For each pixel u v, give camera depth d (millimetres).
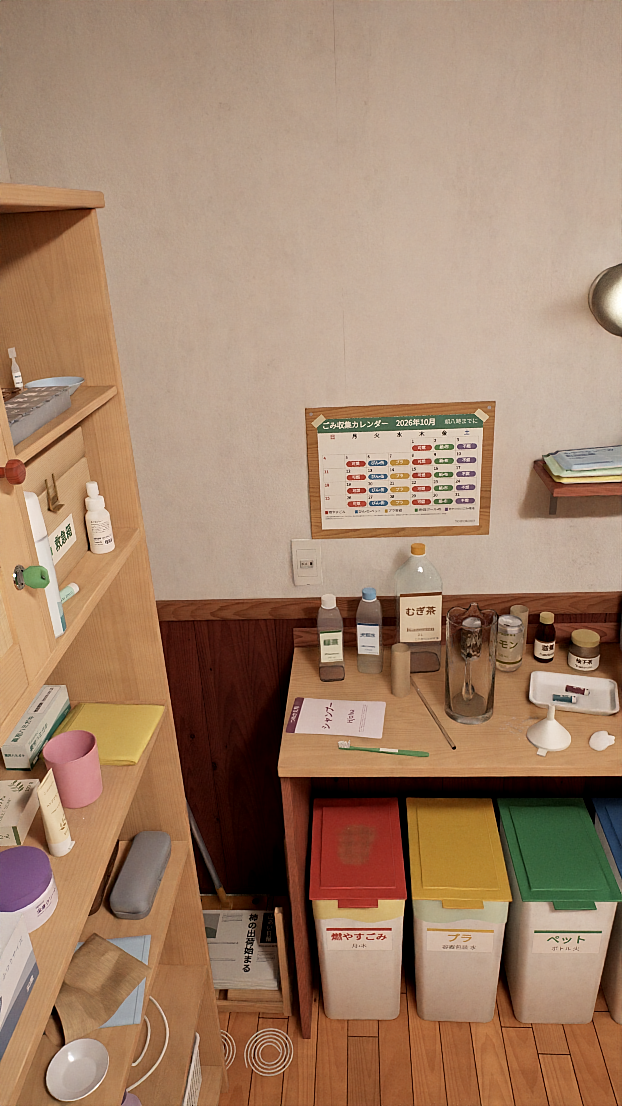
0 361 1078
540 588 1799
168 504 1766
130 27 1384
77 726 1227
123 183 1491
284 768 1475
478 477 1688
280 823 2136
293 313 1574
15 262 1021
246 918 2060
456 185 1459
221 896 2171
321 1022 1888
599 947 1726
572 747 1483
